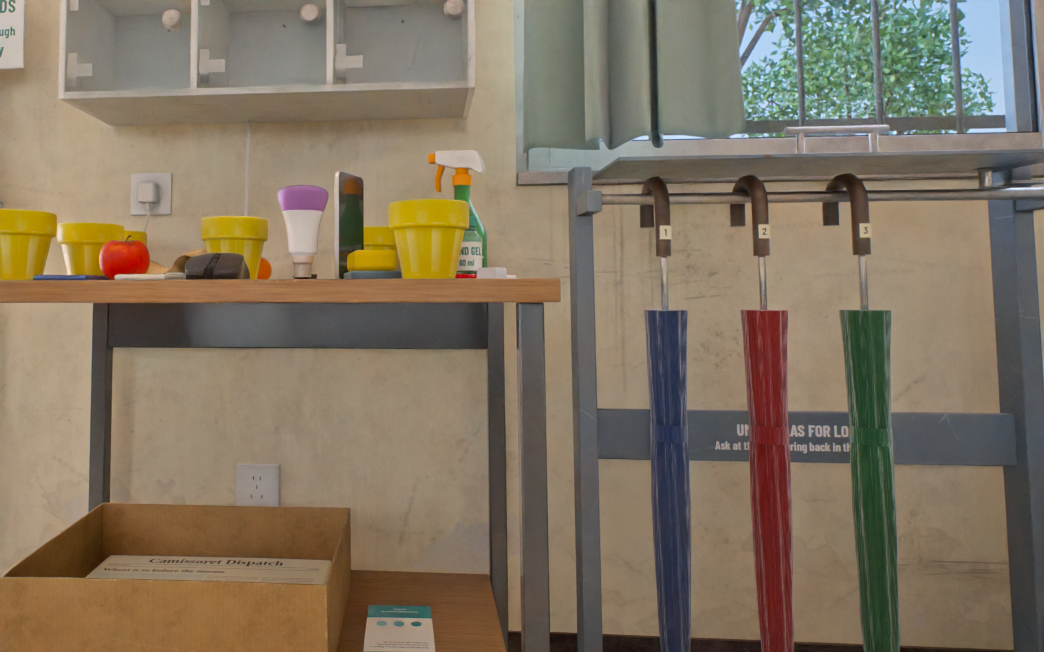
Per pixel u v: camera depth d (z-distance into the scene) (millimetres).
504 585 1198
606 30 1252
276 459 1316
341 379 1314
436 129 1328
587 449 1099
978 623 1193
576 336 1116
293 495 1309
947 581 1201
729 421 1102
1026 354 1051
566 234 1294
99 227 1100
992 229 1105
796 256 1256
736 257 1265
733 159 977
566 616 1253
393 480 1294
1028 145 1291
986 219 1231
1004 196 1010
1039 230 1223
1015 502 1066
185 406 1338
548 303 1289
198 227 1357
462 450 1287
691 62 1147
